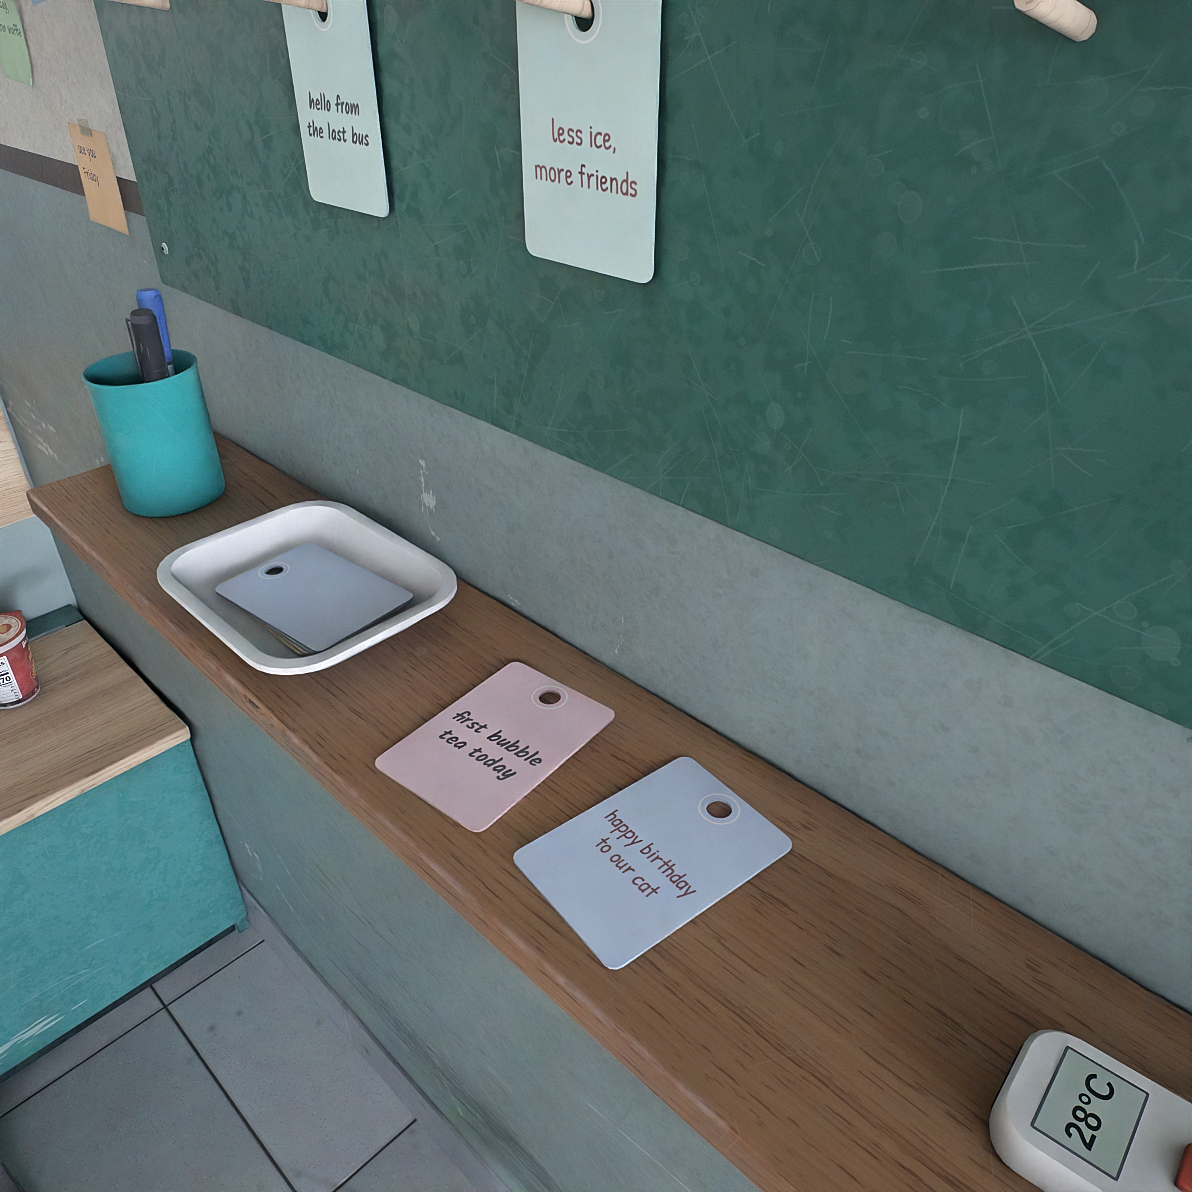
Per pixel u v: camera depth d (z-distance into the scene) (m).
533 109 0.356
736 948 0.355
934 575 0.319
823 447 0.330
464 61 0.377
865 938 0.358
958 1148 0.292
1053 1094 0.286
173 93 0.558
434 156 0.414
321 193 0.481
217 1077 1.283
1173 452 0.250
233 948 1.456
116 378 0.634
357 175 0.453
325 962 1.257
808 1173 0.287
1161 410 0.248
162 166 0.607
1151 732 0.303
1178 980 0.333
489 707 0.470
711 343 0.347
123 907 1.271
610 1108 0.758
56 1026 1.266
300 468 0.680
